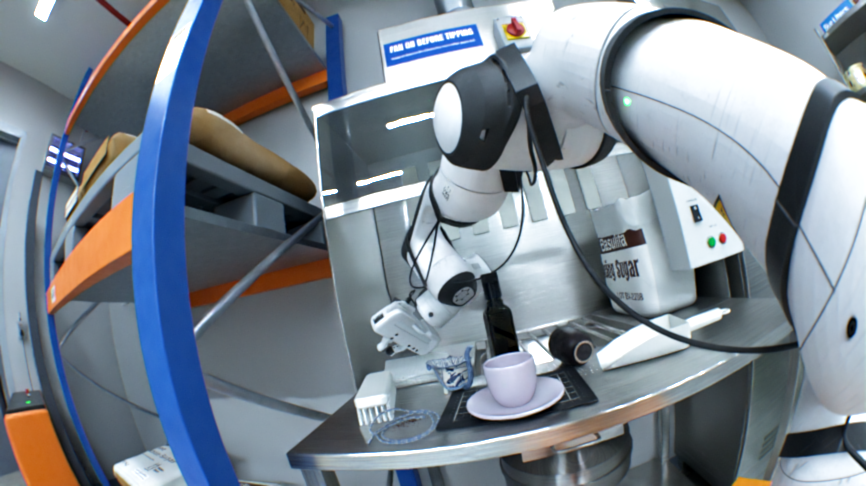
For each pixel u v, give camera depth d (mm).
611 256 880
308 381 1148
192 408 277
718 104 98
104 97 638
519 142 271
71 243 381
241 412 1161
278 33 917
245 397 410
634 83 146
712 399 735
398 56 840
